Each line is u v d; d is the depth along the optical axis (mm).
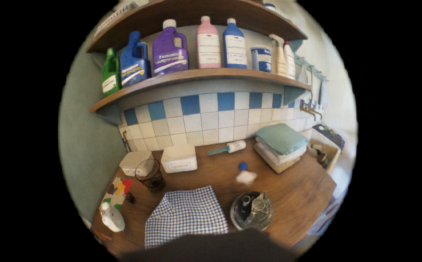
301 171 307
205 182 375
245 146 529
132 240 117
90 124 234
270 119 605
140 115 481
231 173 405
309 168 298
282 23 173
